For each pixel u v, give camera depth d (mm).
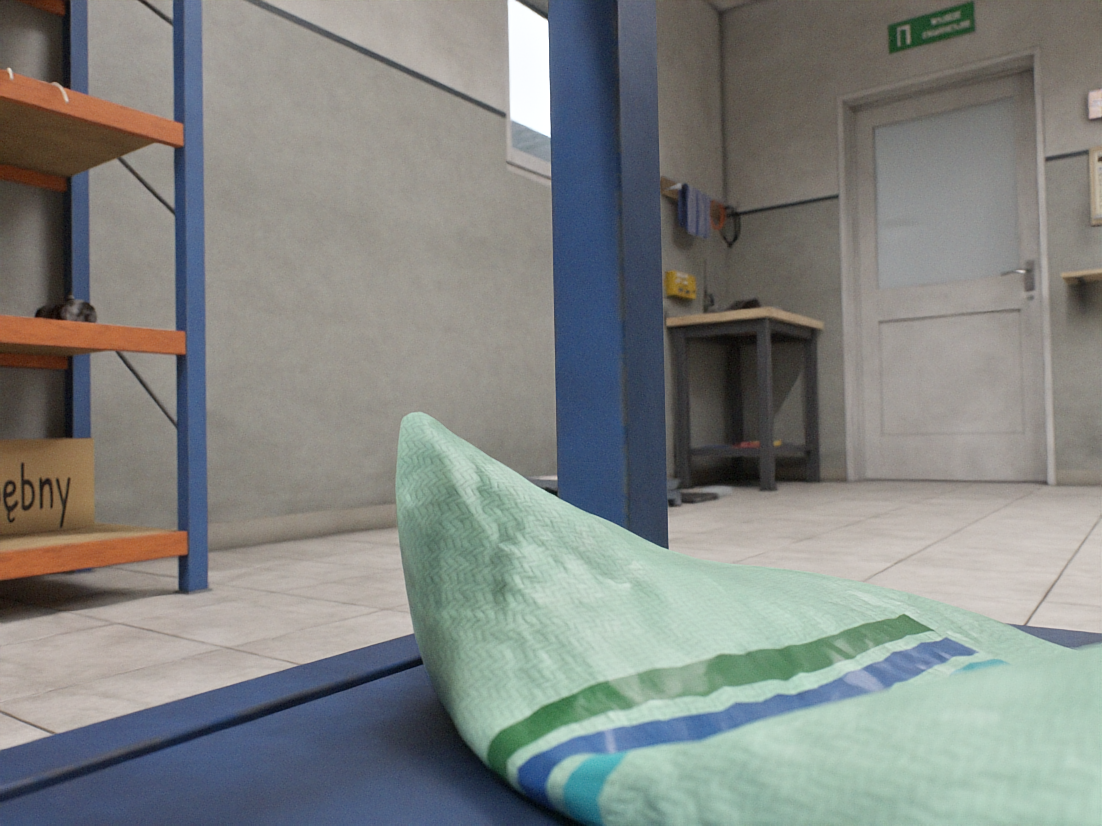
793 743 162
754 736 169
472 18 3136
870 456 4566
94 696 980
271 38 2420
